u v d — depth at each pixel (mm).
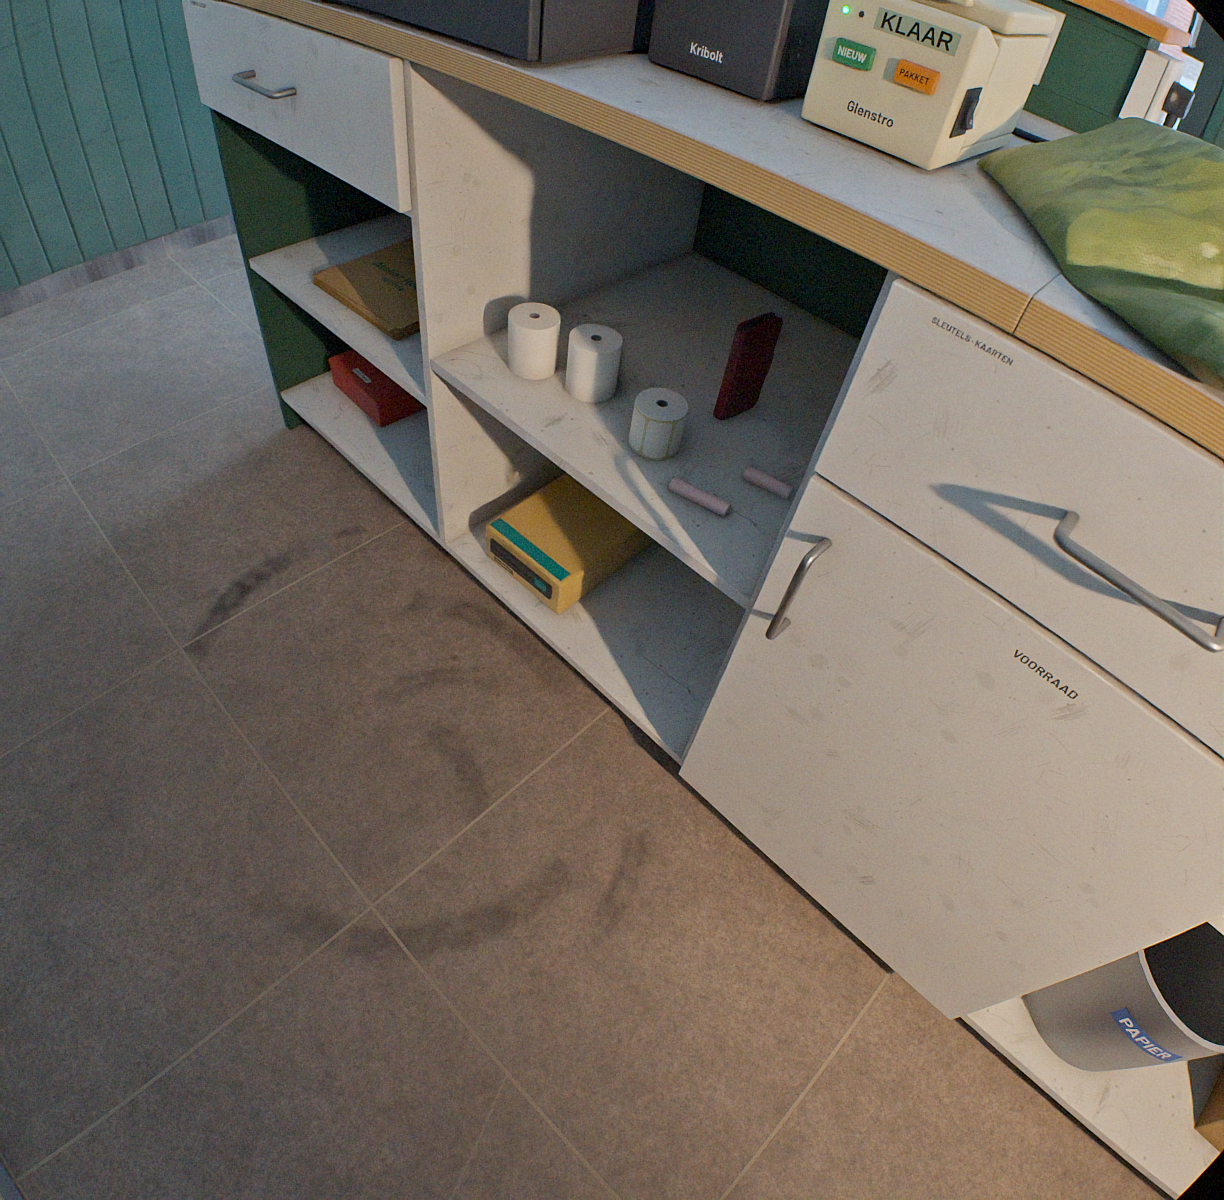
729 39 591
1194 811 503
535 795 1156
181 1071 861
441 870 1068
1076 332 416
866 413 552
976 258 446
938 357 487
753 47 581
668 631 1251
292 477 1558
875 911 895
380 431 1514
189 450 1584
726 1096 909
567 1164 846
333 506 1514
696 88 624
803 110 578
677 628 1257
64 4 1491
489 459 1272
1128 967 722
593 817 1142
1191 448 396
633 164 1071
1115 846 575
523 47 600
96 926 960
